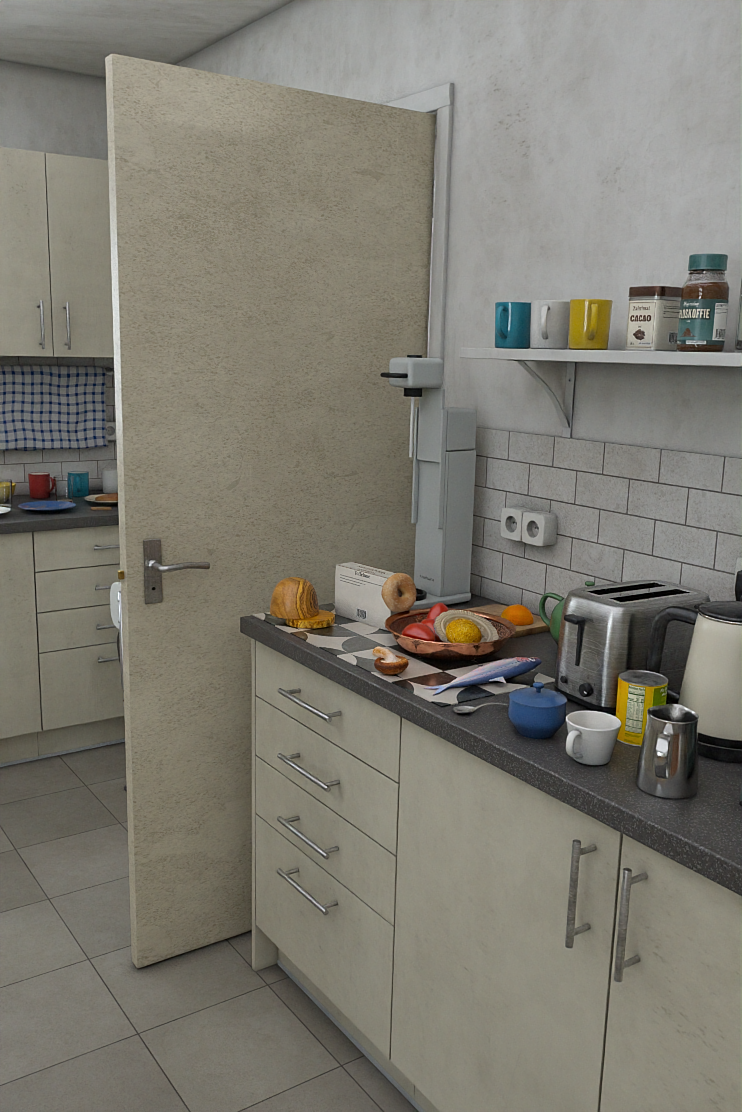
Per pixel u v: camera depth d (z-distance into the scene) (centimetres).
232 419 232.3
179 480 227.7
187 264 219.2
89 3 303.2
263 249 228.6
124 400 217.0
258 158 223.8
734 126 180.5
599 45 204.0
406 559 268.9
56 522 347.5
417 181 248.4
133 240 211.6
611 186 205.1
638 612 167.8
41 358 394.2
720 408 188.8
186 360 223.2
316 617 220.7
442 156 245.8
